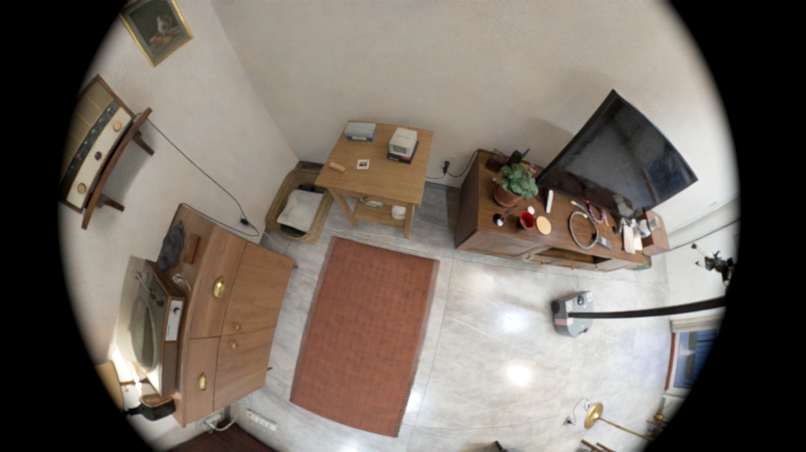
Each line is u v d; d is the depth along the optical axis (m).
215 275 0.465
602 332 0.825
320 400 0.772
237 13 0.360
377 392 0.821
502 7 0.323
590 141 0.428
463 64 0.560
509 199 0.705
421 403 0.786
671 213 0.563
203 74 0.446
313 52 0.599
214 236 0.458
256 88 0.787
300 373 0.847
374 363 0.907
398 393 0.817
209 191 0.691
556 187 0.702
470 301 1.063
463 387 0.821
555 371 0.776
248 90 0.754
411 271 1.152
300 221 1.158
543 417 0.614
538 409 0.658
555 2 0.229
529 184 0.619
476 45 0.476
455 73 0.605
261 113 0.920
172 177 0.458
